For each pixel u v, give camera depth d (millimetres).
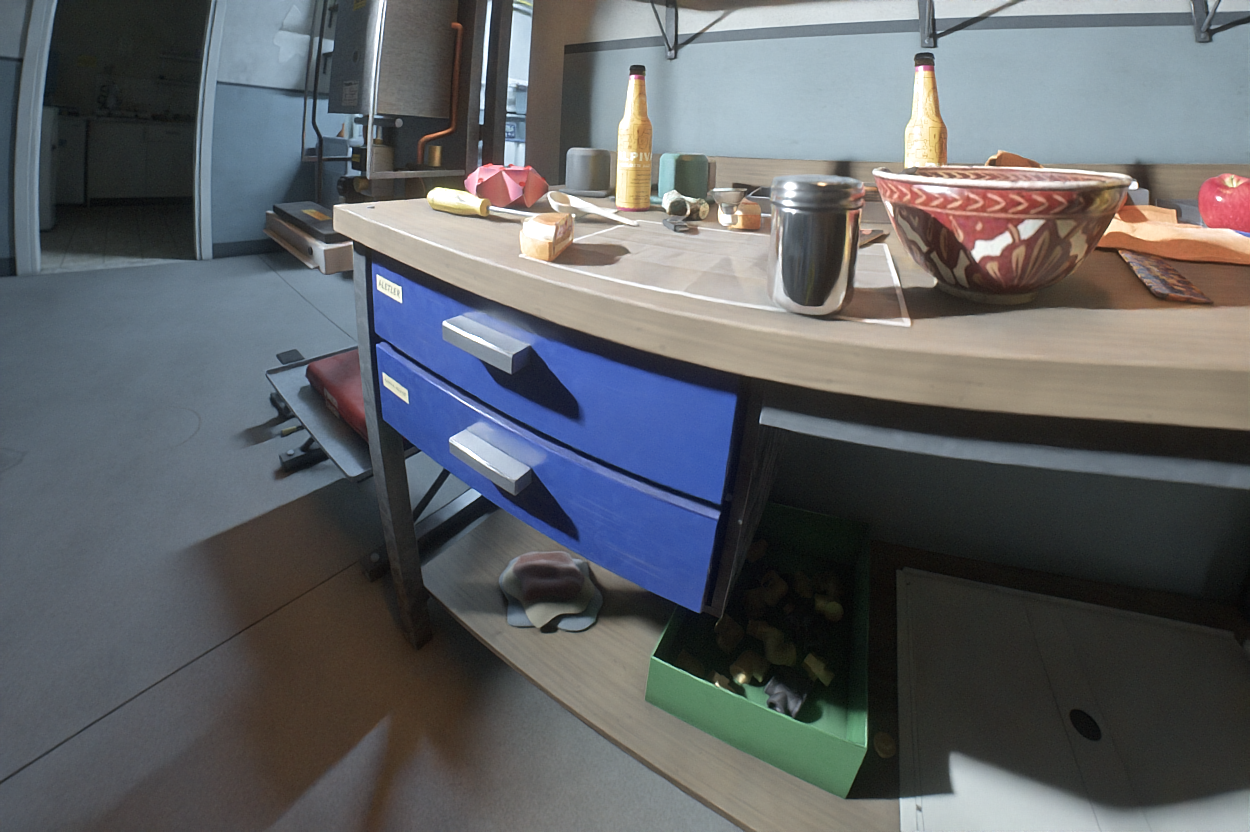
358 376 877
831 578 486
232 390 1087
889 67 717
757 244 442
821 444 695
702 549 249
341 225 514
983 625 350
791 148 807
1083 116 517
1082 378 136
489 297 356
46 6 1427
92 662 261
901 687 301
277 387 825
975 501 513
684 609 462
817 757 226
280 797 209
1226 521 272
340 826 198
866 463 640
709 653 402
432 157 922
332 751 274
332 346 1562
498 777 282
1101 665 238
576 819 241
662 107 963
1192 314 143
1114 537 362
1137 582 320
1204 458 102
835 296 237
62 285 1335
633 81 682
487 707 377
